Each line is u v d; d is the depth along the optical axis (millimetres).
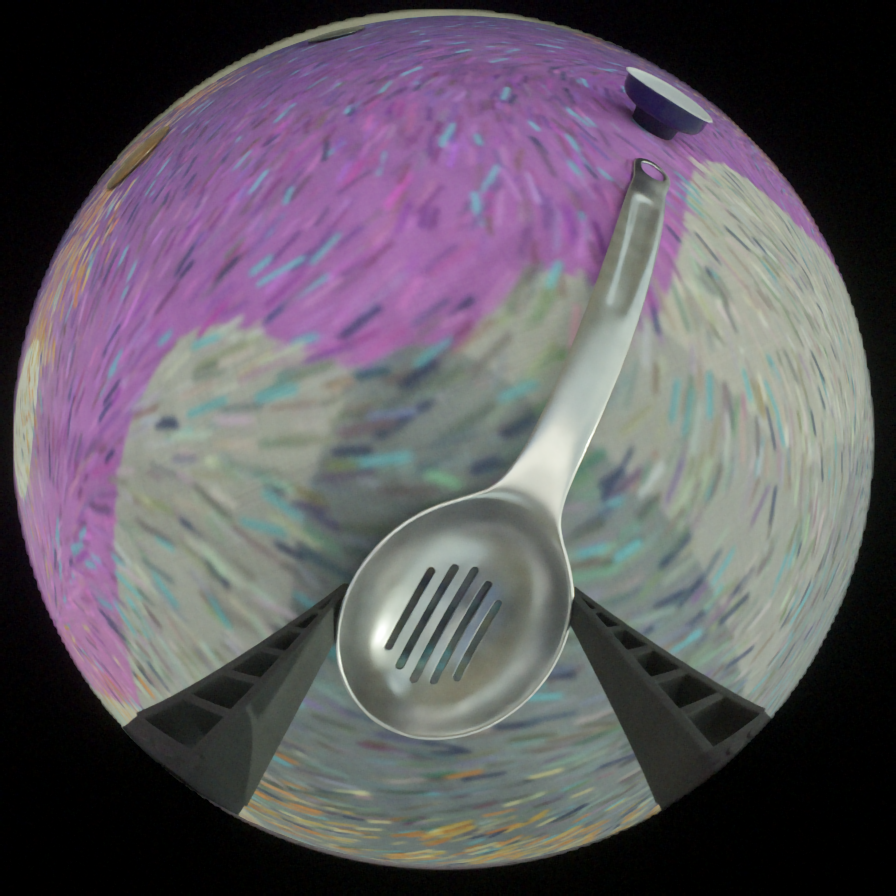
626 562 149
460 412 155
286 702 71
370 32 202
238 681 64
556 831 126
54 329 160
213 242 164
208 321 159
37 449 150
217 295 160
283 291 160
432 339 158
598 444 154
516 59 189
